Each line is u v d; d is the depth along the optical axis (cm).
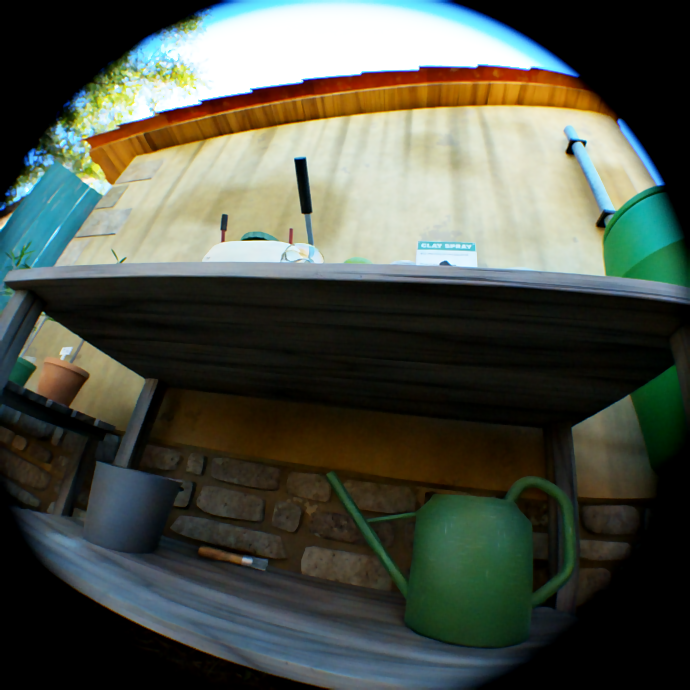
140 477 65.7
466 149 162.2
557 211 133.0
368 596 67.7
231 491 99.1
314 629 43.7
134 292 58.7
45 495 108.6
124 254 163.4
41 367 136.0
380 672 32.3
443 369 67.1
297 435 104.2
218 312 60.7
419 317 51.5
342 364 73.3
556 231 127.8
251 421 108.8
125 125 211.1
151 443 112.9
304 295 51.1
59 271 59.1
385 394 86.7
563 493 53.7
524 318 47.0
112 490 63.3
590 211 130.7
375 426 101.8
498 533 48.8
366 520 63.2
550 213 132.9
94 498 63.4
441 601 46.8
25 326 63.7
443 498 56.9
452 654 39.0
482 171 151.7
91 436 104.1
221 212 165.6
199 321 65.4
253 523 95.6
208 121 202.8
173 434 110.8
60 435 117.8
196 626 36.2
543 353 54.8
